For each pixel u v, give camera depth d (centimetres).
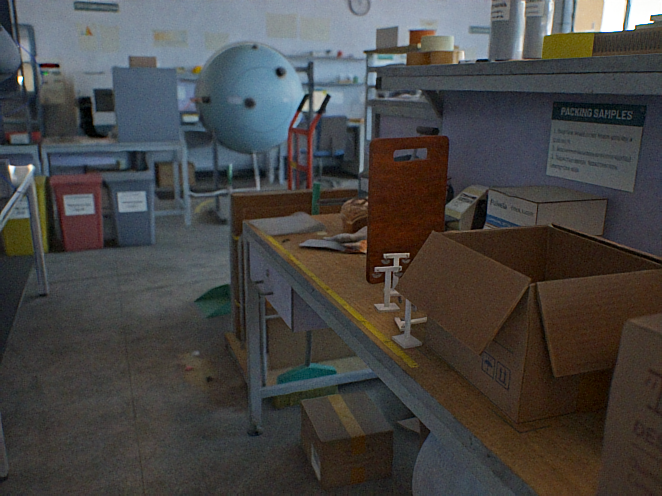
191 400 239.6
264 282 180.0
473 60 170.3
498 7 154.7
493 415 82.2
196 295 358.1
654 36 103.0
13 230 428.5
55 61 657.3
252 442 212.0
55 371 262.2
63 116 715.6
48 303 342.5
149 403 237.0
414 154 189.6
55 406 234.0
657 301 79.4
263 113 526.3
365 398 208.6
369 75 349.9
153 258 432.5
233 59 524.8
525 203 138.9
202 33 749.2
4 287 298.6
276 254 161.5
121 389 247.5
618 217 142.8
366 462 189.4
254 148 558.6
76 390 246.3
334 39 813.1
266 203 267.6
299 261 152.6
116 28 712.3
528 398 79.3
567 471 70.4
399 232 136.4
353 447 186.6
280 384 218.5
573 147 154.1
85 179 439.7
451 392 88.3
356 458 187.9
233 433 217.3
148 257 434.8
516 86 135.8
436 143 136.7
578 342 74.4
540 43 146.5
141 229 461.4
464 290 83.9
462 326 80.4
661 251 132.5
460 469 110.3
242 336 270.1
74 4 690.1
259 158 817.1
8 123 655.2
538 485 67.9
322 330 258.8
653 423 55.6
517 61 134.6
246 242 196.7
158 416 227.8
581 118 150.7
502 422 80.5
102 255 438.5
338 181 755.3
